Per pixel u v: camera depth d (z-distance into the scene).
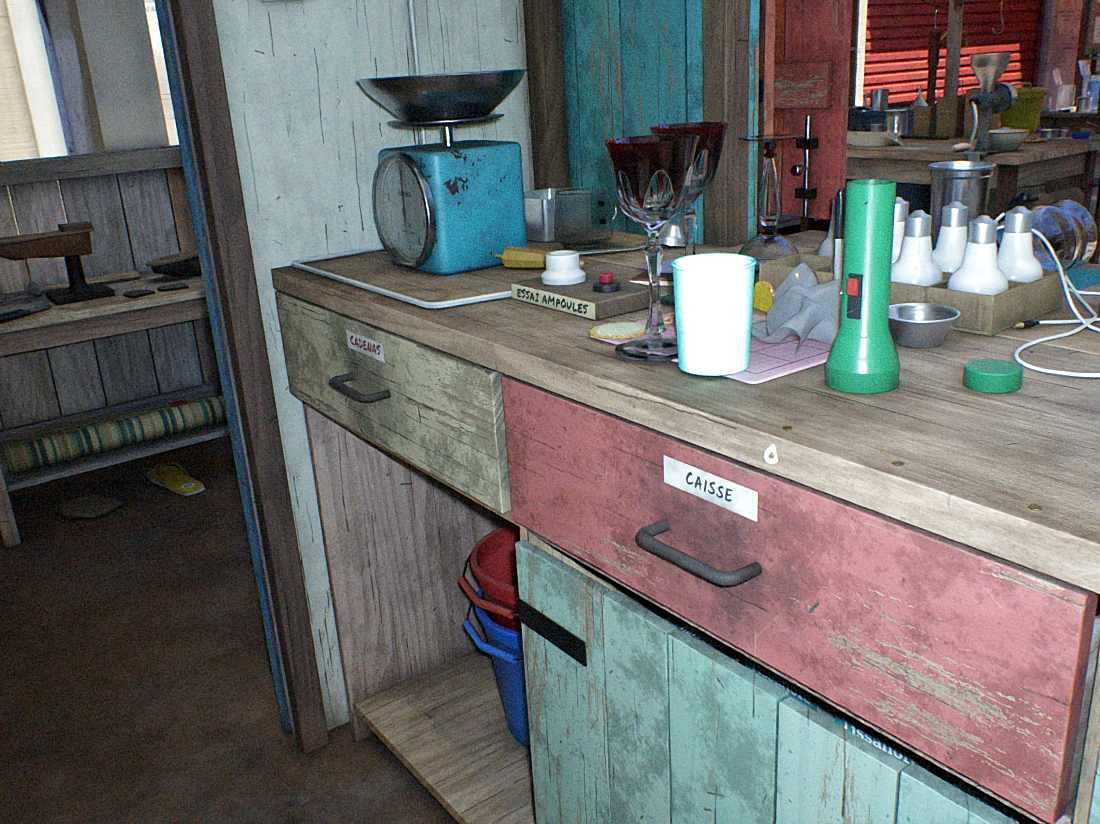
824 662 0.776
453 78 1.317
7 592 2.492
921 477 0.673
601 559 0.996
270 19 1.513
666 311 1.151
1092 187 3.788
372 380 1.343
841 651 0.759
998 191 3.543
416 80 1.317
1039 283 1.020
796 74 1.596
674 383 0.896
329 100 1.598
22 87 3.939
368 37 1.611
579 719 1.111
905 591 0.694
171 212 3.239
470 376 1.122
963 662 0.669
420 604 1.865
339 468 1.694
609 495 0.958
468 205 1.407
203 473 3.176
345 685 1.823
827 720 0.805
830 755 0.796
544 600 1.110
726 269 0.859
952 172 1.229
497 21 1.742
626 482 0.930
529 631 1.156
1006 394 0.820
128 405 3.278
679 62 1.560
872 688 0.742
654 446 0.883
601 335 1.042
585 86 1.756
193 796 1.739
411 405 1.264
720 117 1.453
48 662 2.174
